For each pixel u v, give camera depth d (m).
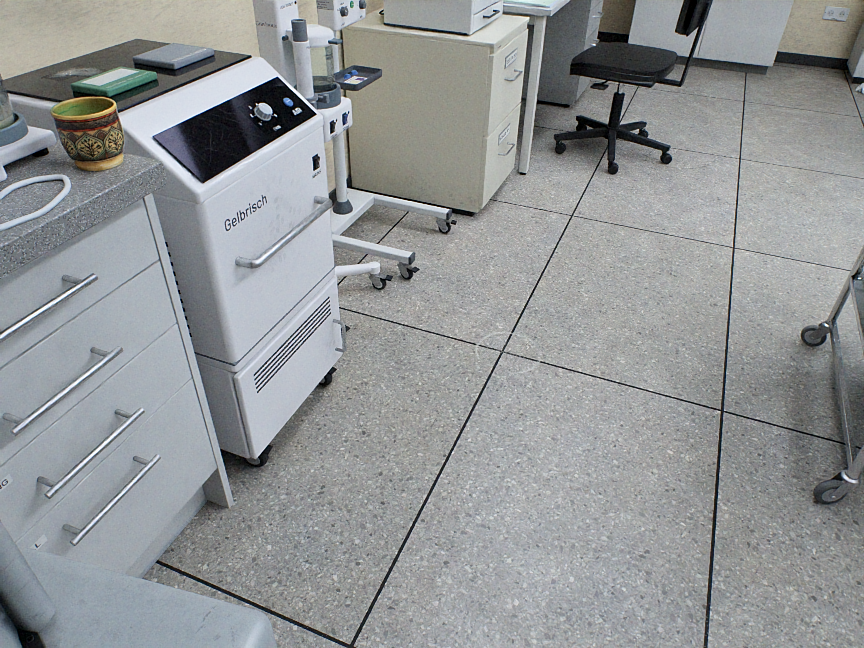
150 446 1.216
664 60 3.004
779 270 2.457
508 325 2.145
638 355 2.034
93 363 1.035
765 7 4.276
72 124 0.920
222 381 1.411
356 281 2.339
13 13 1.329
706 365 2.001
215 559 1.434
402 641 1.296
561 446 1.722
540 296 2.285
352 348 2.033
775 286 2.368
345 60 2.562
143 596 0.444
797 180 3.122
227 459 1.663
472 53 2.353
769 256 2.539
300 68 1.446
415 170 2.720
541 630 1.320
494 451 1.703
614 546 1.481
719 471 1.665
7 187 0.907
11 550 0.373
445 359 1.999
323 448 1.700
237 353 1.359
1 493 0.934
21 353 0.913
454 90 2.458
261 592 1.374
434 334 2.099
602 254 2.526
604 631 1.321
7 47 1.334
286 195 1.383
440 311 2.201
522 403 1.850
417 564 1.434
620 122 3.719
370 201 2.624
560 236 2.635
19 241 0.818
